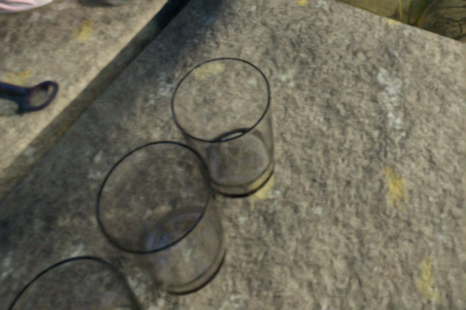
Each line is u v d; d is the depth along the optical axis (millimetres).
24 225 426
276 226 410
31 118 496
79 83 523
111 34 563
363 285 377
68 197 439
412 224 404
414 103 477
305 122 471
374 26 543
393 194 421
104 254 405
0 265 406
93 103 505
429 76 496
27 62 545
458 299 367
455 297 368
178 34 556
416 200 416
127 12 584
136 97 504
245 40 543
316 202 421
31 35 571
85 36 564
